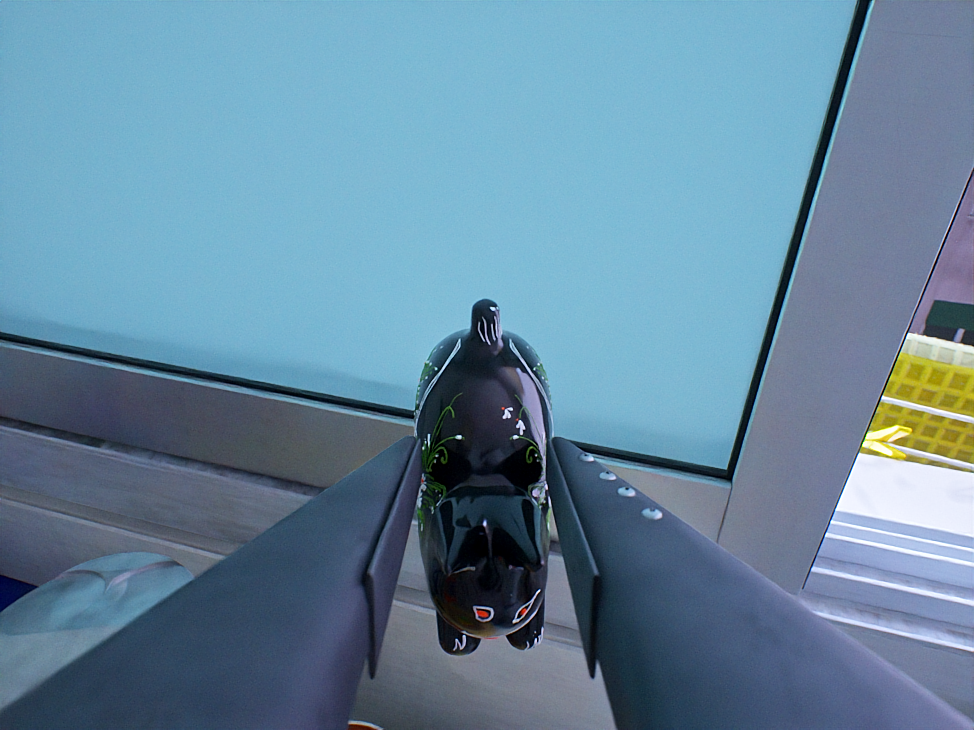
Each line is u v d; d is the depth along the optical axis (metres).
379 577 0.107
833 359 0.269
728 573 0.100
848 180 0.234
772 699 0.071
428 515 0.179
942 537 0.373
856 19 0.215
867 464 0.485
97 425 0.425
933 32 0.206
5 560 0.514
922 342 0.606
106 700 0.070
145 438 0.419
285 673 0.076
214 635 0.082
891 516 0.439
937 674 0.328
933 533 0.373
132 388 0.398
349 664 0.088
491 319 0.184
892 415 0.637
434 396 0.183
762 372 0.287
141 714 0.068
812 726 0.067
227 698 0.071
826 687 0.073
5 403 0.441
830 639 0.083
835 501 0.302
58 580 0.314
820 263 0.251
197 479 0.412
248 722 0.068
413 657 0.428
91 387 0.408
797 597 0.344
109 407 0.413
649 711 0.074
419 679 0.439
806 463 0.297
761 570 0.335
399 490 0.138
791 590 0.336
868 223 0.239
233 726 0.067
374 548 0.114
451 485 0.175
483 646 0.402
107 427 0.424
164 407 0.398
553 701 0.410
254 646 0.080
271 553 0.105
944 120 0.217
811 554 0.321
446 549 0.151
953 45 0.207
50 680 0.075
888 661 0.332
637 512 0.124
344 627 0.090
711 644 0.081
